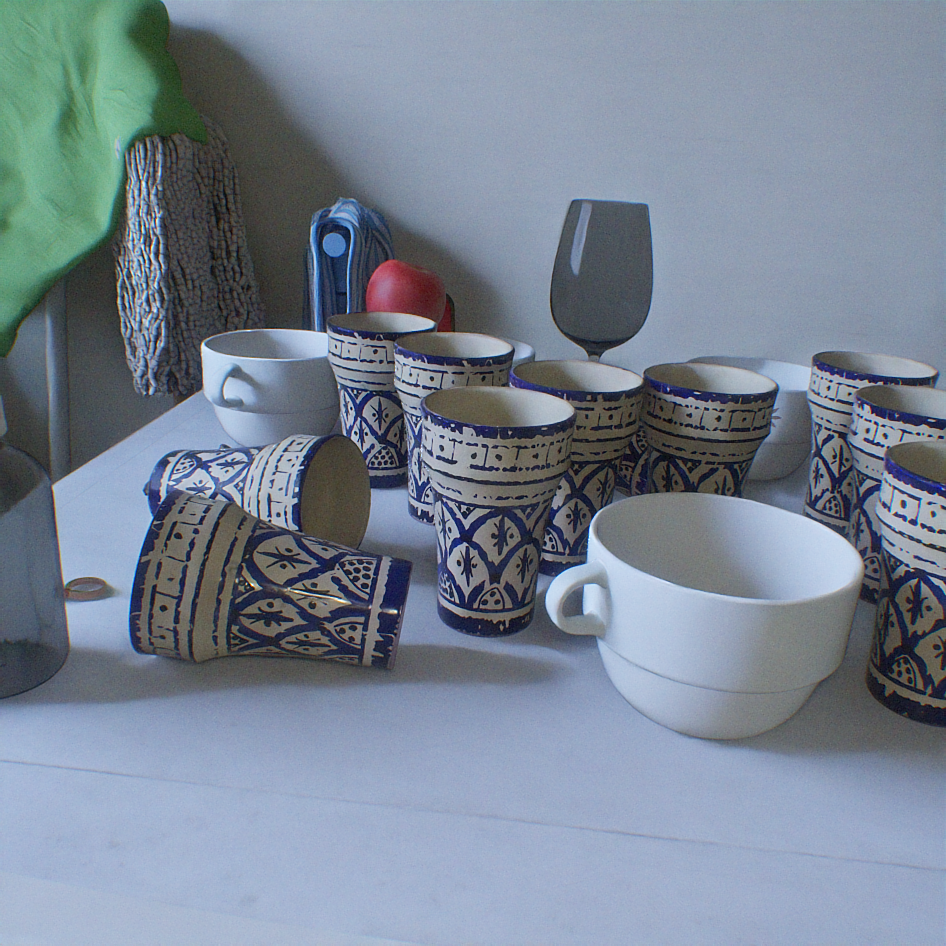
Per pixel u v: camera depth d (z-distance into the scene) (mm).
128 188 893
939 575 400
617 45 956
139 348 940
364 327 695
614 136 985
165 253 909
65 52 914
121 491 646
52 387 1041
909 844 352
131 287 942
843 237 995
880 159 965
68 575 523
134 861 324
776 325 1033
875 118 953
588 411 505
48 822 340
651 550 466
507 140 998
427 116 998
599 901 318
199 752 381
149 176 883
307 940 295
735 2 931
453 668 452
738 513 464
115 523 594
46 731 388
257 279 1078
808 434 707
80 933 293
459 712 417
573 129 987
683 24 943
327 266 970
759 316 1031
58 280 1019
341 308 990
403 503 654
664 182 995
